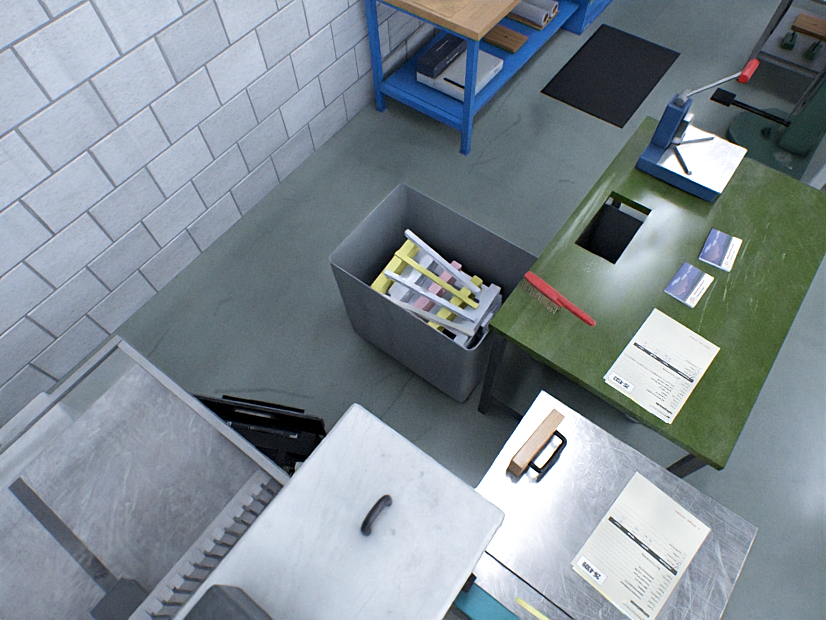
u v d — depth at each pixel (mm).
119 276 2674
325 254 3048
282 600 885
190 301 2920
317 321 2842
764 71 3695
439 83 3310
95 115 2155
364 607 877
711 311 1799
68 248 2364
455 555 911
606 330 1775
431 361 2291
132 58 2157
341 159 3396
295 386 2669
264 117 2913
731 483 2397
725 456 1569
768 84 3632
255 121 2875
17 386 2522
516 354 2723
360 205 3213
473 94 3016
